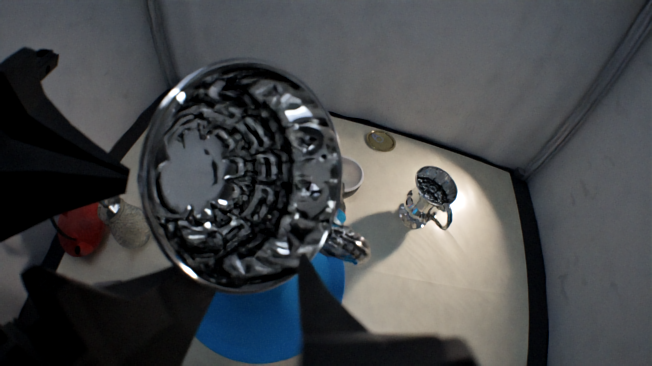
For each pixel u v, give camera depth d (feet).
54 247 1.139
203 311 0.281
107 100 1.555
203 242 0.321
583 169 1.333
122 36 1.435
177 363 0.211
